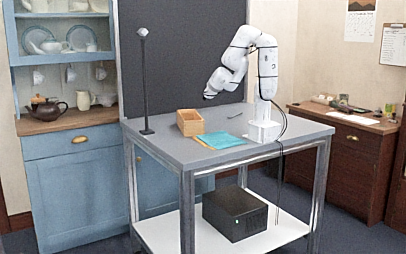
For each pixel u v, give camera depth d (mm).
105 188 2172
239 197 2028
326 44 3011
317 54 3116
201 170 1376
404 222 2280
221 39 2166
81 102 2233
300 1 3196
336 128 2525
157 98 2024
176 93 2084
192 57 2085
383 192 2371
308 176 2852
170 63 2016
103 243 2243
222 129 1749
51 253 2126
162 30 1941
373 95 2681
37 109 1969
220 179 3203
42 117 1959
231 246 1838
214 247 1831
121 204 2257
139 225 2040
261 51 1388
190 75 2107
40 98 2065
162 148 1480
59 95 2302
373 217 2381
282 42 3234
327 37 2990
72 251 2156
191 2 1996
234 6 2161
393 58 2473
